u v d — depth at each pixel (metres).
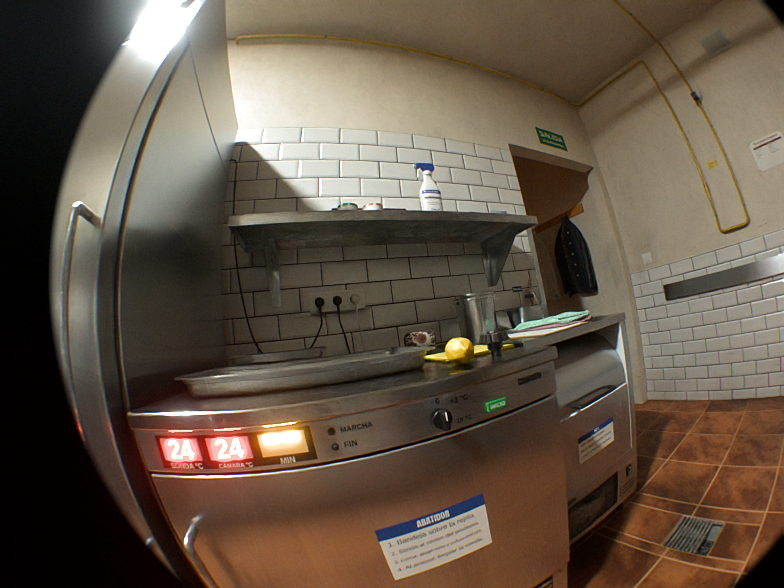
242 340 0.953
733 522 0.490
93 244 0.196
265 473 0.297
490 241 1.544
